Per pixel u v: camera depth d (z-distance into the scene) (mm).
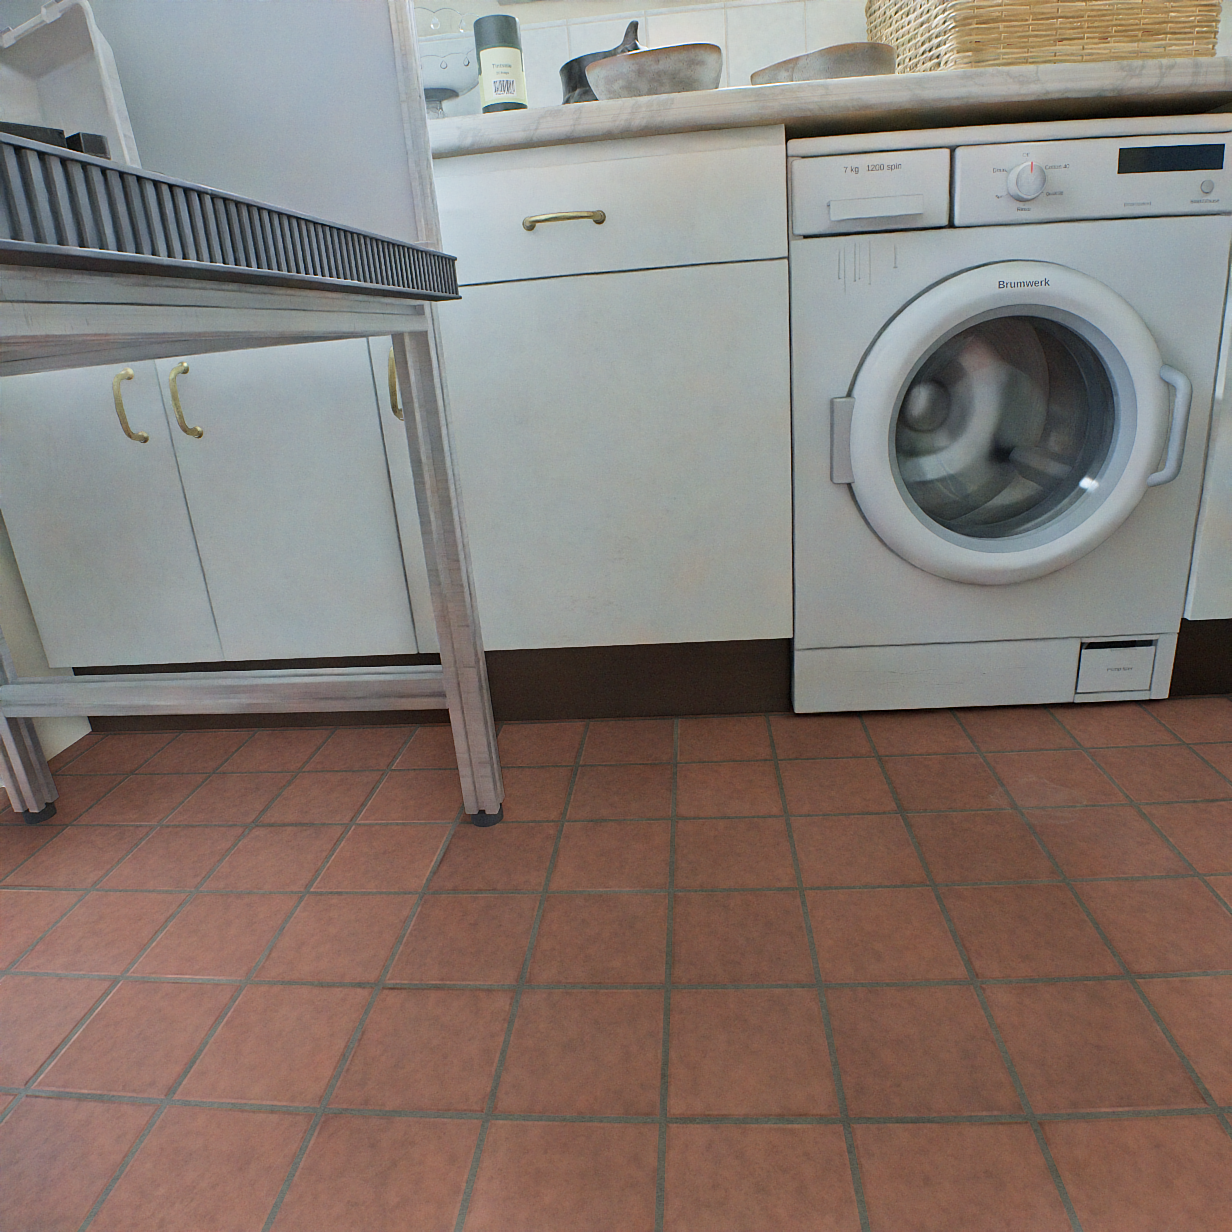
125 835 1136
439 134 1038
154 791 1253
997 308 1055
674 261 1092
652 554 1230
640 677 1353
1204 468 1143
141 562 1300
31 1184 629
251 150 894
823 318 1113
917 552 1165
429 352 898
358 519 1248
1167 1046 680
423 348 897
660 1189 604
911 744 1222
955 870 935
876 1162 610
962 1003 750
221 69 868
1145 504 1160
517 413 1176
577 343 1137
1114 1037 695
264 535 1268
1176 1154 587
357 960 868
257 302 563
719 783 1161
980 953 808
